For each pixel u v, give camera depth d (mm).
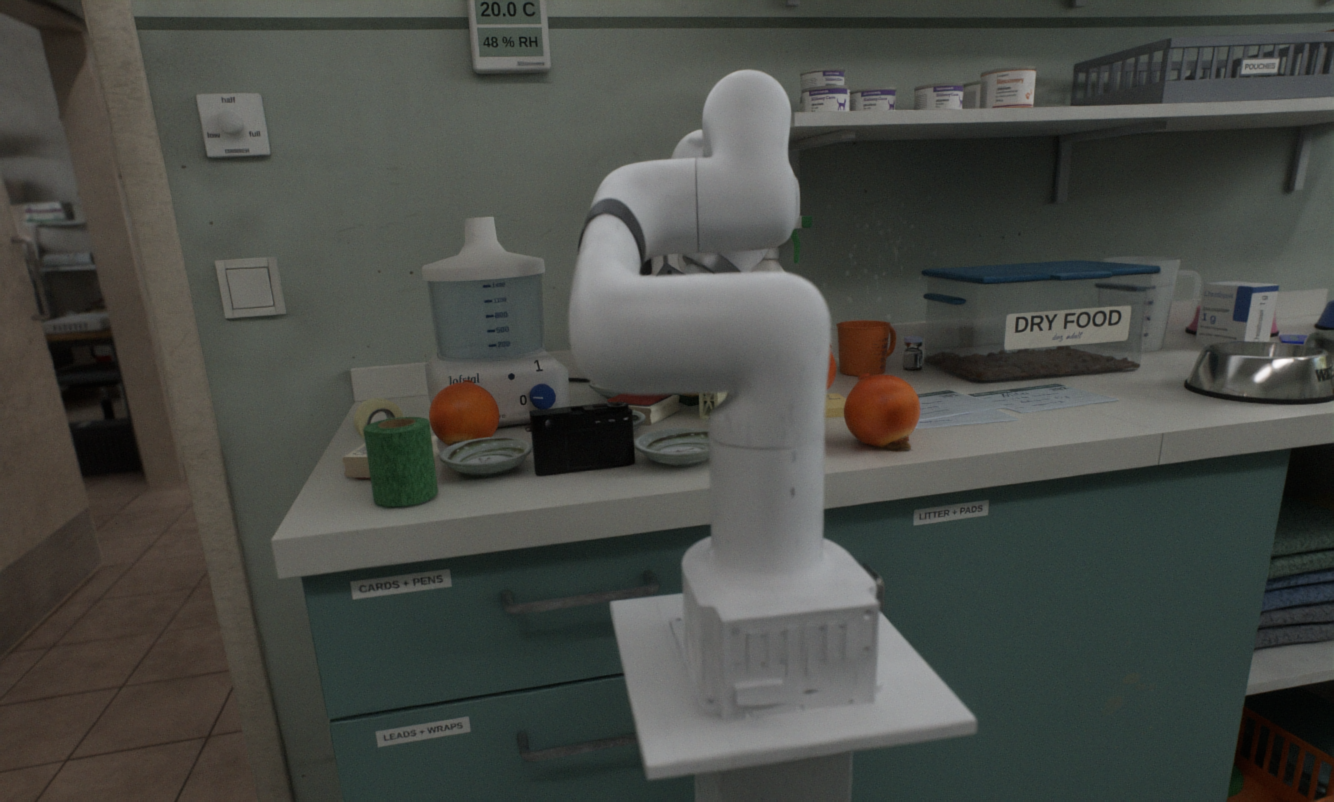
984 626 889
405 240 1156
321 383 1183
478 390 892
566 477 797
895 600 854
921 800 938
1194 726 1005
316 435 1201
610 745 778
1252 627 981
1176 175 1403
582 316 511
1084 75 1316
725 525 540
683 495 744
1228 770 1039
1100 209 1388
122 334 3570
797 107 1228
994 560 868
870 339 1164
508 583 752
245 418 1172
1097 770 988
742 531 531
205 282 1113
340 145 1105
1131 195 1394
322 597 717
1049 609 904
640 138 1190
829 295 1321
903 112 1011
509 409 967
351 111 1097
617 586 777
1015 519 860
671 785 854
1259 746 1432
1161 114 1090
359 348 1182
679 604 671
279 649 1275
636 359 501
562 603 727
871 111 1002
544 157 1168
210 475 1170
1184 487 900
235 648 1247
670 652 599
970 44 1261
